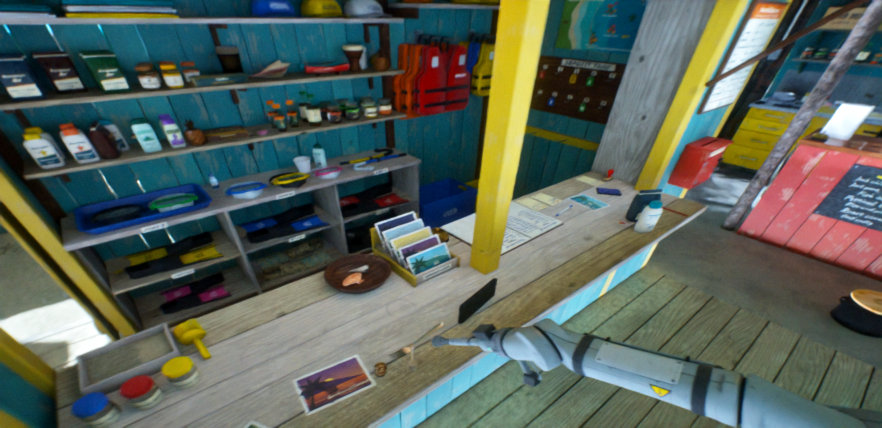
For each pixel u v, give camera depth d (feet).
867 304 6.602
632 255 4.329
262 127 6.401
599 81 7.279
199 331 3.026
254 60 5.971
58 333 6.444
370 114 6.993
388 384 2.765
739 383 1.548
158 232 6.486
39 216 4.568
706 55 4.527
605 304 7.316
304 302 3.516
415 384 2.769
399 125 8.378
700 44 4.524
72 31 4.610
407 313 3.412
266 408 2.583
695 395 1.588
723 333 6.706
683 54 4.859
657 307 7.270
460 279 3.856
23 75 4.078
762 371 6.001
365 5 5.927
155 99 5.467
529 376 2.293
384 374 2.816
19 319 6.720
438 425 5.131
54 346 6.199
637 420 5.246
